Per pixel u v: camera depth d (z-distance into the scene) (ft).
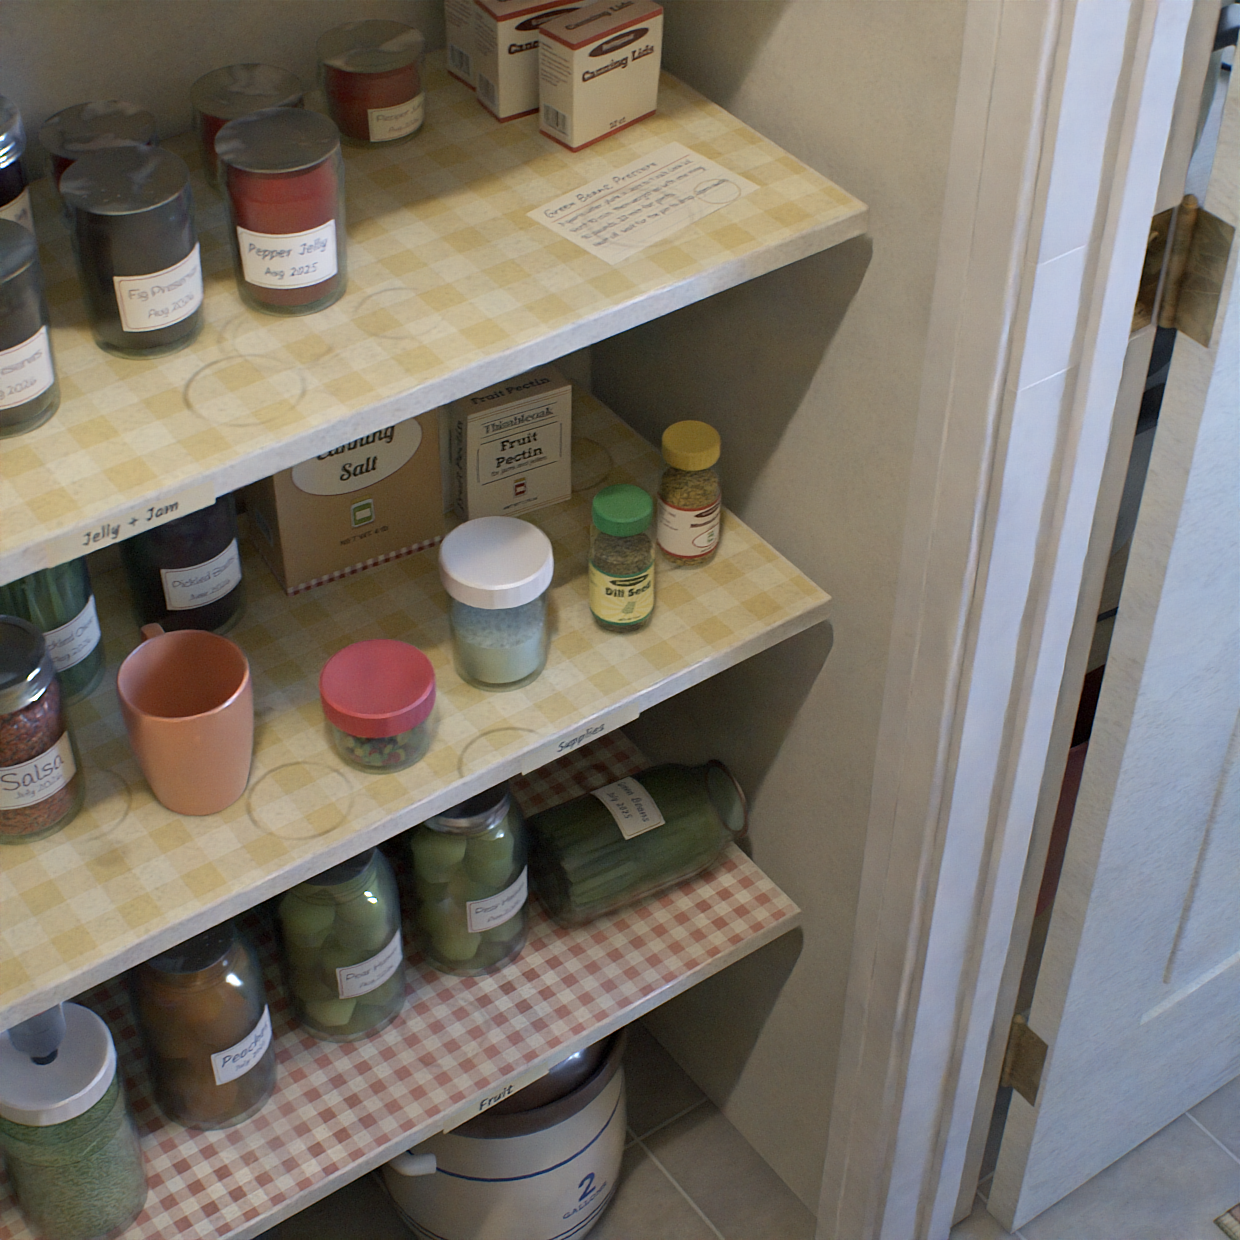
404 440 4.969
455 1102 5.381
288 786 4.637
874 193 4.471
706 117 4.646
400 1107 5.369
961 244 4.216
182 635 4.518
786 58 4.535
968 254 4.216
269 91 4.330
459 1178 6.153
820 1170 6.564
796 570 5.165
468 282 4.175
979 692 4.929
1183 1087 6.821
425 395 3.948
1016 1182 6.478
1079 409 4.473
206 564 4.804
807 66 4.487
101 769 4.669
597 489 5.382
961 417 4.456
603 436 5.540
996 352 4.283
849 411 4.857
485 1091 5.412
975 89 4.005
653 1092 7.063
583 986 5.650
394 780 4.653
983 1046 5.969
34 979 4.250
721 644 4.973
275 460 3.820
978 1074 6.058
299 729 4.763
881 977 5.678
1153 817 5.529
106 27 4.362
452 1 4.639
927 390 4.493
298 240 3.955
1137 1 3.876
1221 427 4.620
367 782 4.648
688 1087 7.079
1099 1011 6.045
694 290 4.218
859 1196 6.310
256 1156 5.260
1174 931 6.114
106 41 4.380
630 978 5.670
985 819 5.296
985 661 4.867
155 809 4.585
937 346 4.407
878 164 4.422
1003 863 5.406
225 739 4.409
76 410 3.869
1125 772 5.284
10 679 4.262
